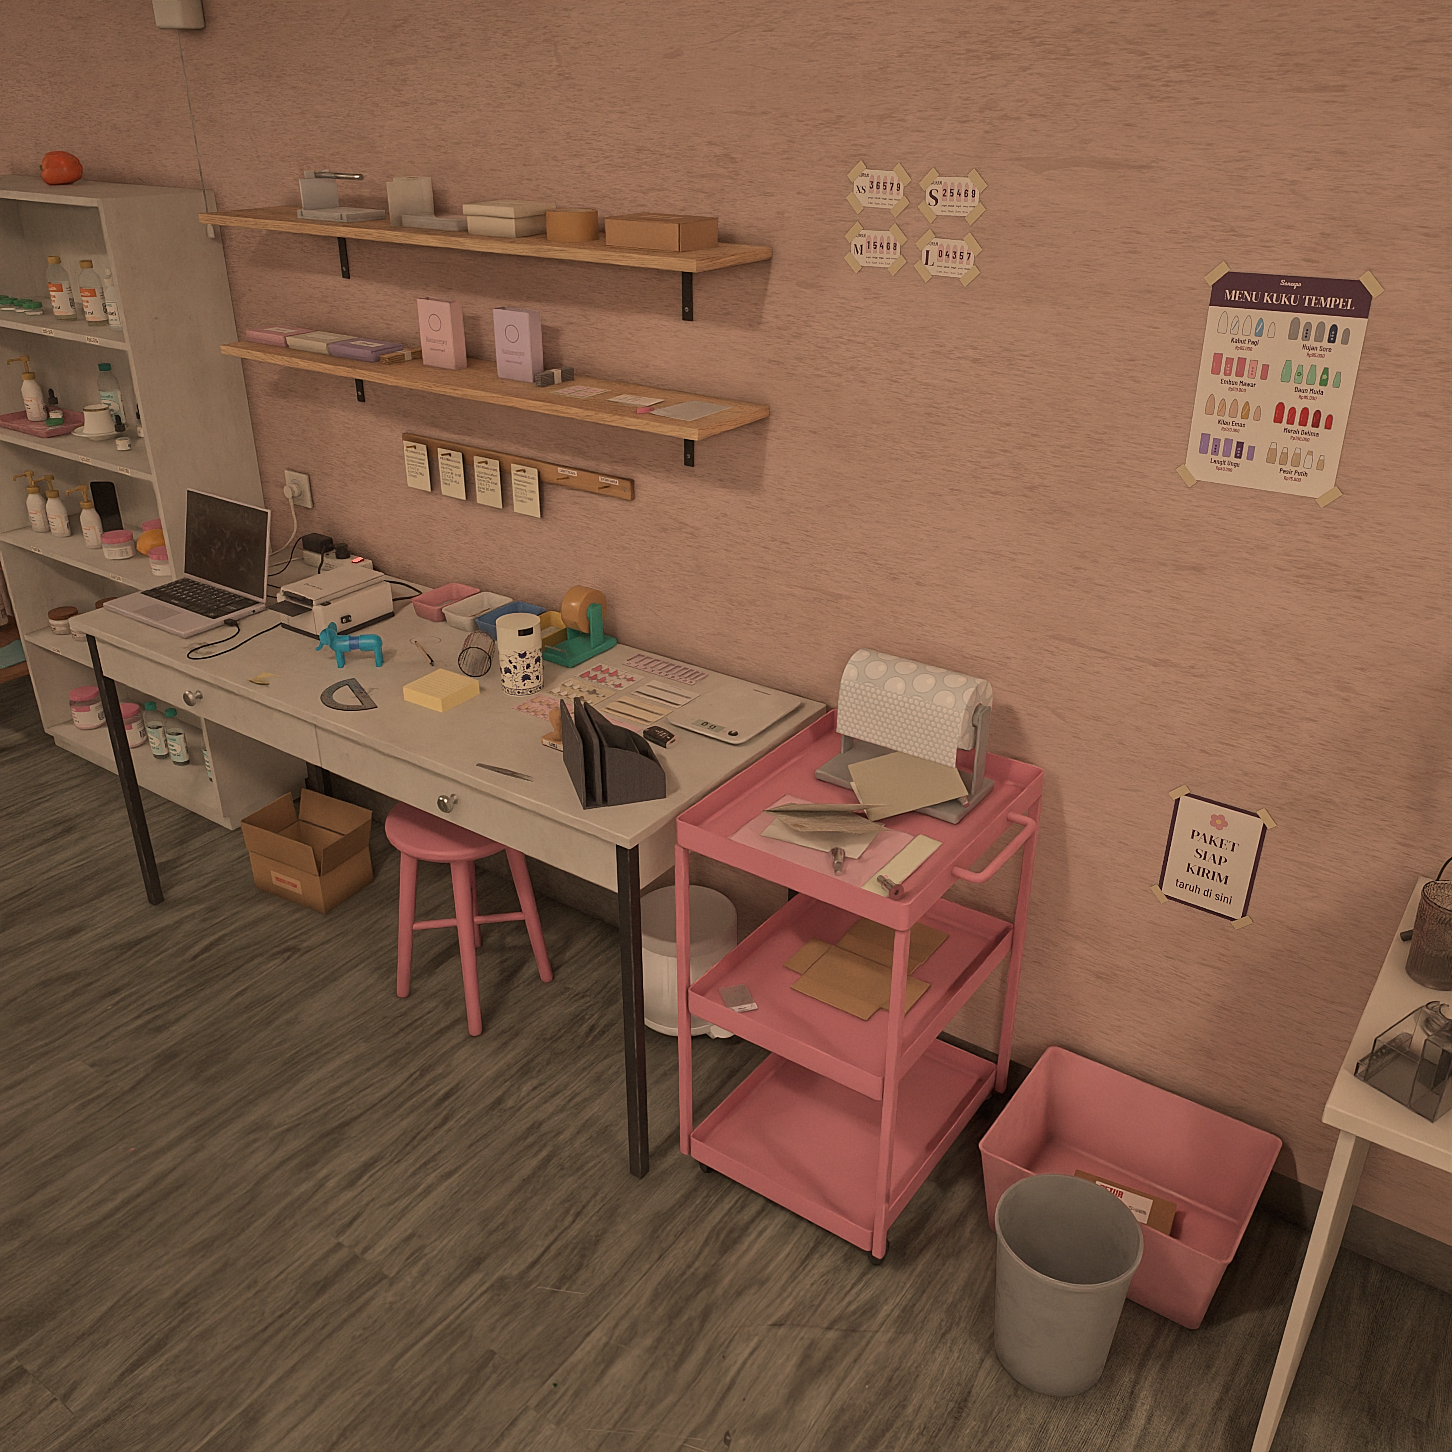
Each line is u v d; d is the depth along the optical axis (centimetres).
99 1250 226.2
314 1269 222.7
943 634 229.5
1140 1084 236.1
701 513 251.2
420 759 229.5
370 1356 207.6
